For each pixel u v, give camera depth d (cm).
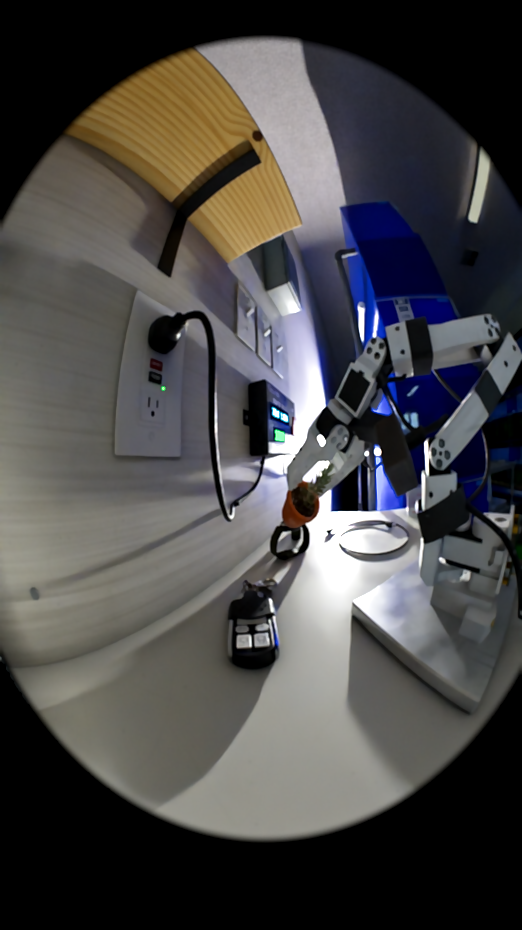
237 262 35.4
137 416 15.7
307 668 10.2
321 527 44.0
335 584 21.3
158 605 15.1
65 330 8.1
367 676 7.7
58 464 8.2
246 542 32.6
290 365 70.6
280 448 39.5
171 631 13.4
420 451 47.7
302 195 94.3
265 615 15.0
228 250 28.7
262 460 37.0
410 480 11.6
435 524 10.4
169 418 19.5
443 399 43.3
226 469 29.2
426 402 46.9
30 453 5.6
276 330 54.9
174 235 18.5
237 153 11.8
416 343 12.0
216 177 14.8
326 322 264.2
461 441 9.2
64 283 6.8
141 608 13.1
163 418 18.6
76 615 6.5
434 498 10.8
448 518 9.5
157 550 16.6
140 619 12.6
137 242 13.6
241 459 33.3
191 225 21.7
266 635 12.6
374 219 52.9
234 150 11.3
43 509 6.3
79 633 6.0
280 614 17.5
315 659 10.9
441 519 10.1
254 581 24.4
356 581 20.7
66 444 9.0
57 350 7.7
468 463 36.9
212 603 19.2
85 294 9.3
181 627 14.4
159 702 5.7
